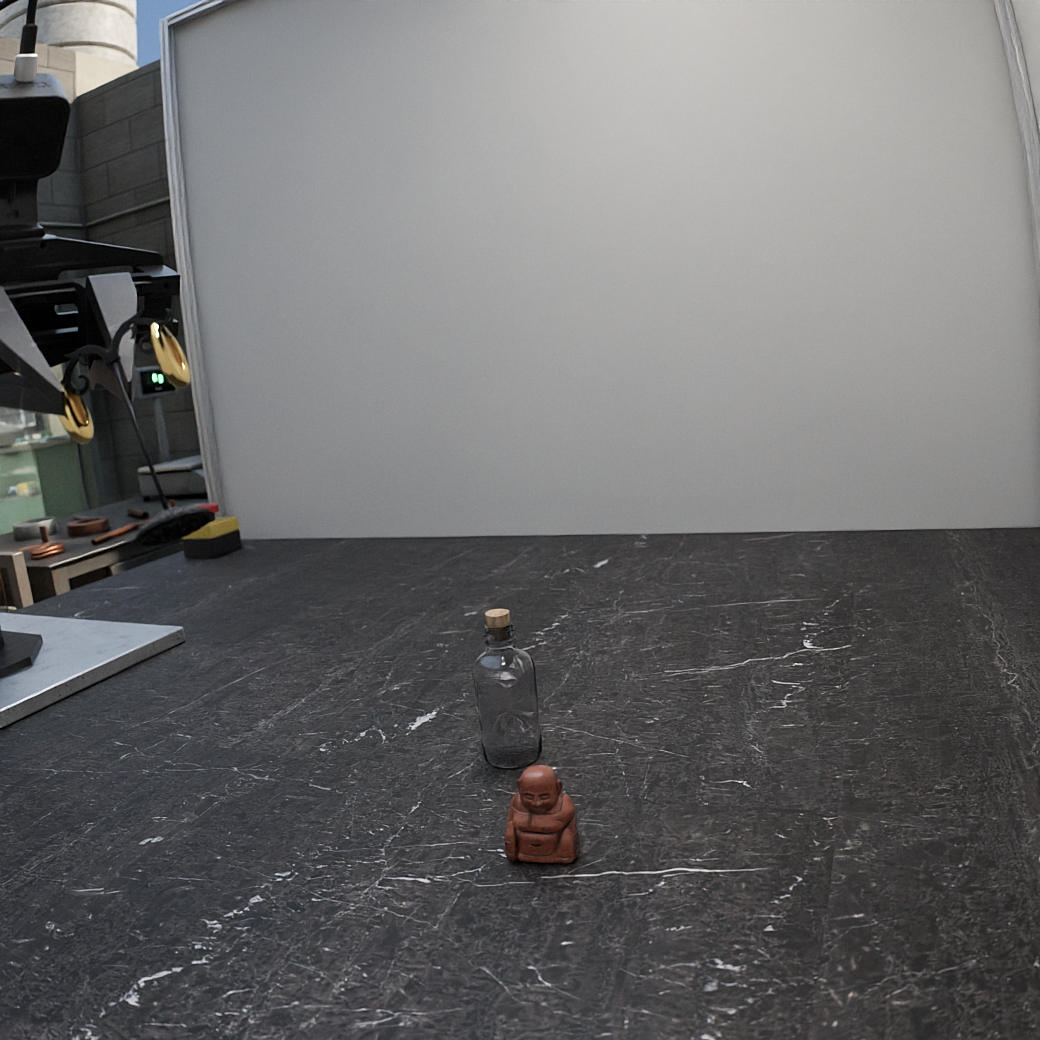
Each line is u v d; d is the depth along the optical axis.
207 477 1.420
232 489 1.429
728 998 0.311
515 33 1.077
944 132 0.909
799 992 0.307
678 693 0.626
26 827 0.489
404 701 0.664
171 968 0.354
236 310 1.346
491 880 0.415
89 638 0.856
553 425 1.186
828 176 0.977
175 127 1.309
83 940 0.373
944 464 1.001
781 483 1.086
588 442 1.173
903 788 0.450
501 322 1.181
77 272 4.402
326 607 0.960
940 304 0.961
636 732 0.569
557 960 0.349
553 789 0.423
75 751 0.608
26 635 0.853
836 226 0.988
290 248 1.283
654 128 1.042
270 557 1.269
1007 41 0.831
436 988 0.337
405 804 0.502
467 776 0.531
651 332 1.106
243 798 0.522
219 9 1.238
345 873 0.431
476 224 1.162
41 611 1.063
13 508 5.931
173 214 1.331
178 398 4.417
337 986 0.341
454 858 0.439
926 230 0.947
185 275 1.347
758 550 1.017
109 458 4.664
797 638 0.709
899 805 0.433
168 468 2.495
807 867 0.392
